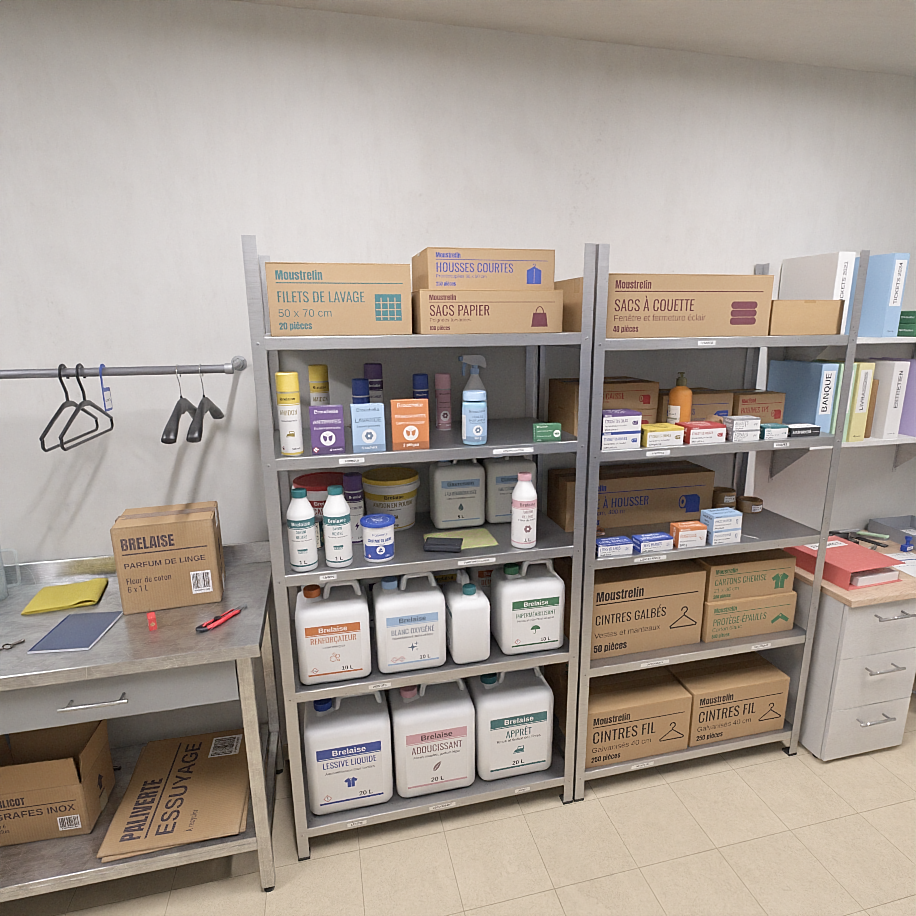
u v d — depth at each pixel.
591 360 1.845
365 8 1.867
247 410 2.099
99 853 1.753
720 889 1.875
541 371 2.320
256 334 1.576
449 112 2.035
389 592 1.936
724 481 2.664
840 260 2.207
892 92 2.423
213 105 1.864
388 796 2.065
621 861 1.975
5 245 1.817
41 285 1.864
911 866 1.948
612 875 1.926
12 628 1.740
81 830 1.832
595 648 2.146
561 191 2.190
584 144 2.171
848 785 2.287
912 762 2.403
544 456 2.420
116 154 1.832
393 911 1.814
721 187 2.338
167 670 1.631
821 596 2.331
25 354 1.896
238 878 1.926
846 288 2.241
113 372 1.734
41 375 1.693
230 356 2.045
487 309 1.772
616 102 2.164
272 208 1.971
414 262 1.939
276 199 1.968
